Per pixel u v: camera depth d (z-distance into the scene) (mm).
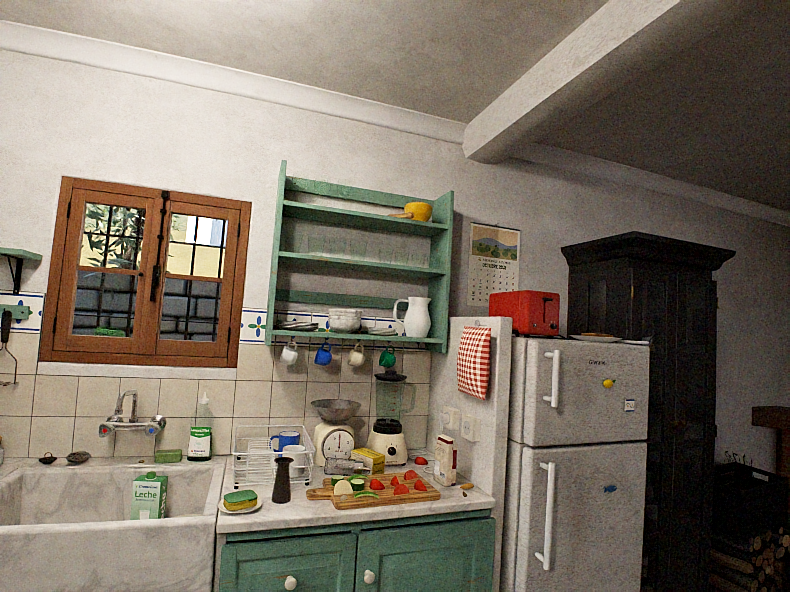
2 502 1189
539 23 1337
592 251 2080
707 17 1054
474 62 1567
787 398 2850
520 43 1441
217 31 1469
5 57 1473
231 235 1715
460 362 1532
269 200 1773
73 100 1545
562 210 2299
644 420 1549
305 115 1845
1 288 1439
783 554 2296
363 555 1237
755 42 1320
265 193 1769
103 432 1417
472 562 1364
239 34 1481
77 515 1355
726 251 2030
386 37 1459
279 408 1732
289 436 1589
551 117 1638
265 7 1343
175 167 1657
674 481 1909
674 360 1945
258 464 1573
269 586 1144
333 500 1260
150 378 1580
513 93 1684
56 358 1487
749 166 2264
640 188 2516
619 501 1489
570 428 1430
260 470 1512
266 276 1753
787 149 2028
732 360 2729
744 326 2792
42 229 1492
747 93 1602
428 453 1857
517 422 1456
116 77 1598
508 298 1694
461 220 2080
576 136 2100
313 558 1194
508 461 1484
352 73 1690
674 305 1963
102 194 1565
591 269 2117
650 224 2526
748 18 1223
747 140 1980
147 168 1622
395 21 1376
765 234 2928
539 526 1368
